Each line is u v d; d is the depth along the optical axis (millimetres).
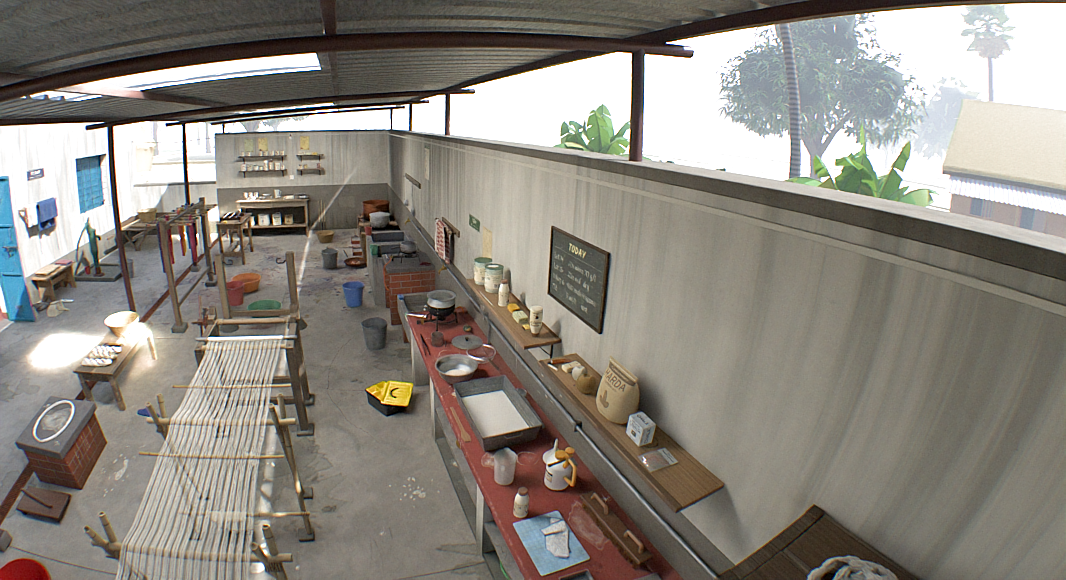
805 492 792
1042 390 271
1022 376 326
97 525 1512
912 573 393
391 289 5068
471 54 2509
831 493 713
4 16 575
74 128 5534
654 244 1520
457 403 2501
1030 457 246
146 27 1036
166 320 4573
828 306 840
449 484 2609
